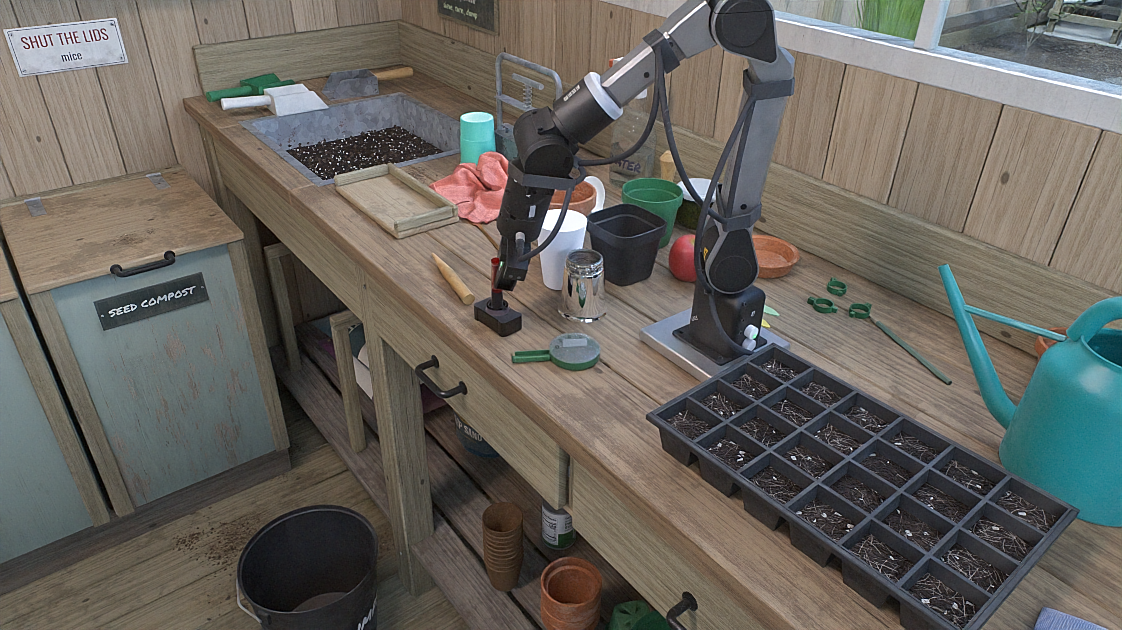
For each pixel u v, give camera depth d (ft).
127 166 6.275
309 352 7.464
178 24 6.059
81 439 6.057
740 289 3.089
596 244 3.835
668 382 3.204
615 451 2.845
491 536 4.834
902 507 2.475
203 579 5.857
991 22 21.783
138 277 5.211
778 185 4.222
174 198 5.915
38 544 5.594
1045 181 3.217
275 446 6.469
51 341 5.009
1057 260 3.277
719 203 3.017
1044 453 2.601
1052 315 3.288
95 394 5.376
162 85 6.176
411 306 3.780
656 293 3.811
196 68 6.275
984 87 3.290
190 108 6.170
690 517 2.580
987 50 20.686
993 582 2.234
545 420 3.045
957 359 3.383
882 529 2.349
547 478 3.274
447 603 5.718
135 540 6.158
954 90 3.395
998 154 3.332
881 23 14.563
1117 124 2.951
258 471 6.630
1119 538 2.539
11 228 5.438
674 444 2.770
